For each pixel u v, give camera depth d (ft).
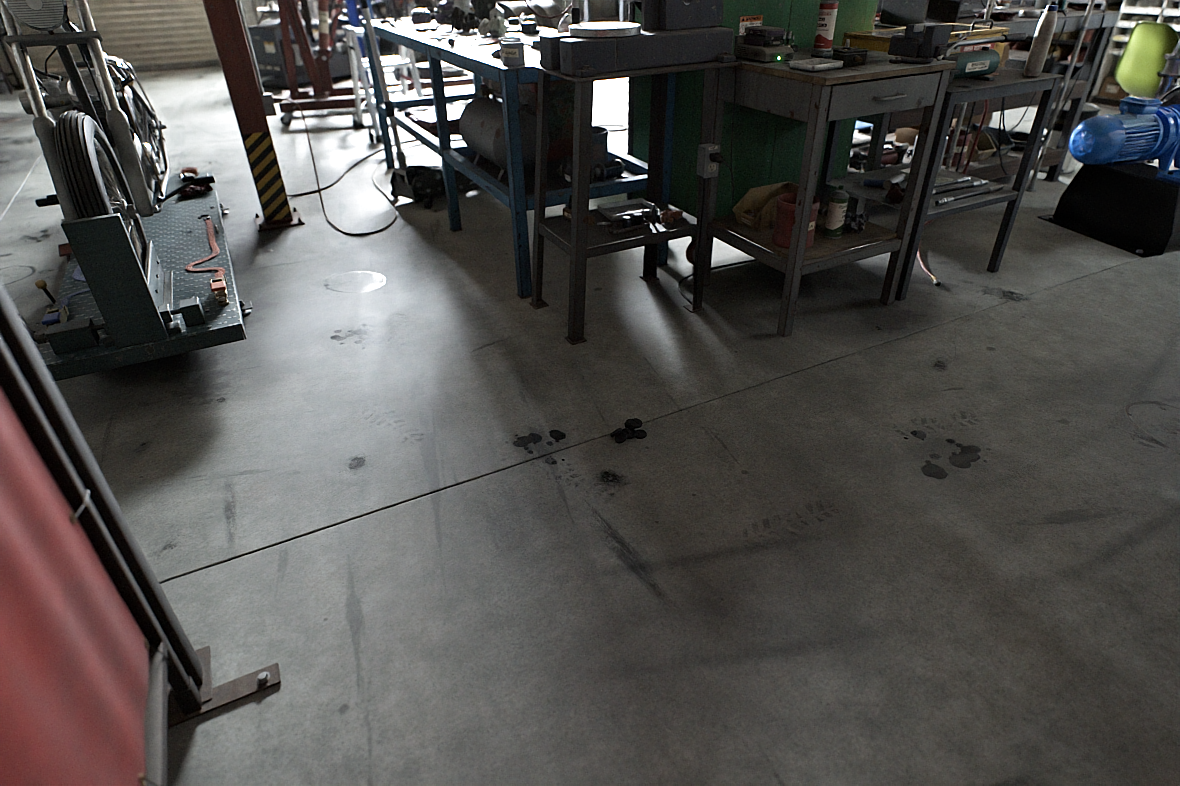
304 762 4.114
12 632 2.469
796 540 5.558
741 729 4.232
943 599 5.032
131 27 28.212
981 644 4.706
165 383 7.798
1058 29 11.436
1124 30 18.942
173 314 7.620
